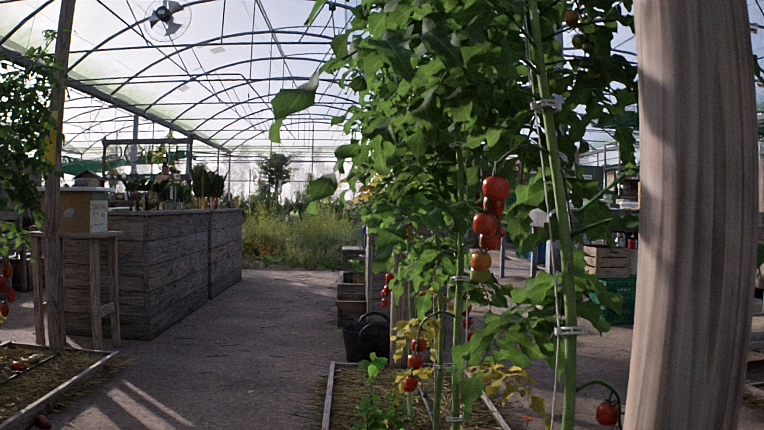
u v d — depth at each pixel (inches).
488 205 28.12
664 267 13.20
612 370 111.32
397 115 25.61
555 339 34.59
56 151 102.42
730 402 12.67
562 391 99.10
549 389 100.56
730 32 12.30
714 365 12.53
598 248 179.18
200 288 176.22
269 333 144.16
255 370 110.40
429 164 49.11
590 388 100.09
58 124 102.33
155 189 151.77
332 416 81.48
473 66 35.83
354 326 122.77
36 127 82.95
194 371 106.92
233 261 228.45
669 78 12.94
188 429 77.59
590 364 116.64
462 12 28.31
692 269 12.70
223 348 126.45
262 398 93.79
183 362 112.74
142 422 78.30
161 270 137.54
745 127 12.46
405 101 53.62
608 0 29.35
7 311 79.40
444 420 79.18
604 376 107.34
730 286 12.45
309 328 151.98
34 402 73.15
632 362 14.25
